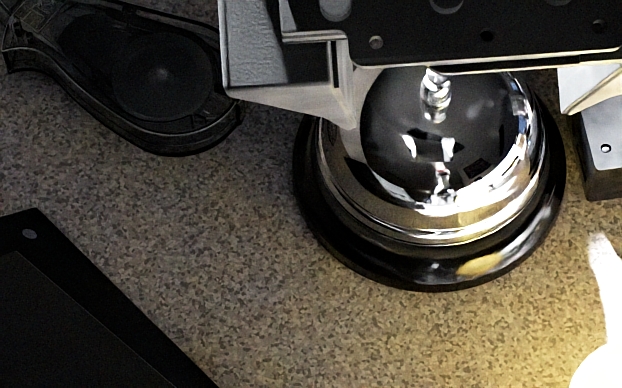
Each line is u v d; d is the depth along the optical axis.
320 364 0.522
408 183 0.506
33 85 0.567
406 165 0.505
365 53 0.320
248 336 0.526
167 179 0.550
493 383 0.518
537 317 0.528
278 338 0.526
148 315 0.529
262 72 0.339
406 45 0.320
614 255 0.537
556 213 0.538
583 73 0.381
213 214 0.545
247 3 0.340
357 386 0.518
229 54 0.339
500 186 0.511
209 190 0.549
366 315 0.529
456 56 0.320
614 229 0.541
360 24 0.321
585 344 0.524
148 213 0.545
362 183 0.513
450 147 0.505
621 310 0.529
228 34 0.340
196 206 0.546
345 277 0.535
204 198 0.547
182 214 0.545
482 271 0.528
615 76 0.355
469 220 0.514
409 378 0.519
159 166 0.553
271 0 0.340
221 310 0.530
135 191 0.549
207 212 0.545
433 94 0.504
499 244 0.528
